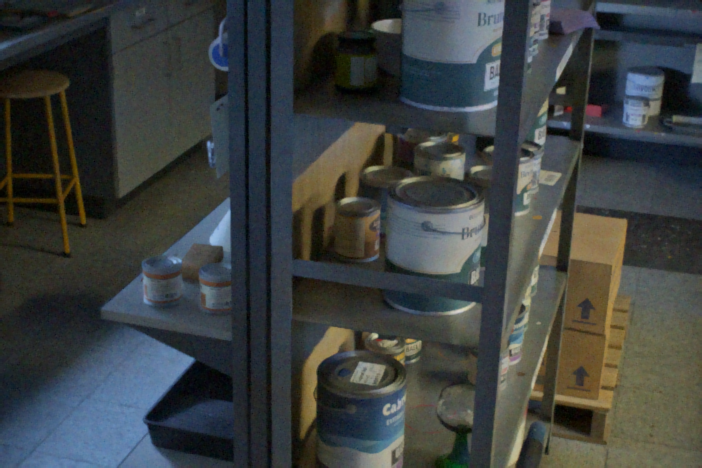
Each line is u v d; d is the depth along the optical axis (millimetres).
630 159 5673
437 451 2246
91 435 3279
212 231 2458
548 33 2399
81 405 3427
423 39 1822
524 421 3026
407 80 1872
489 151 2425
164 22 4886
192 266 2223
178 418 2355
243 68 1818
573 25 2455
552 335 3152
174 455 2314
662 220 4898
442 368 2550
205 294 2089
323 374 2123
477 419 1924
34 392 3487
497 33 1836
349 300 2031
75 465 3139
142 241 4574
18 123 4719
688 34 5319
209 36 5365
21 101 4677
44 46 4032
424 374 2524
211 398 2516
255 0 1769
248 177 1901
